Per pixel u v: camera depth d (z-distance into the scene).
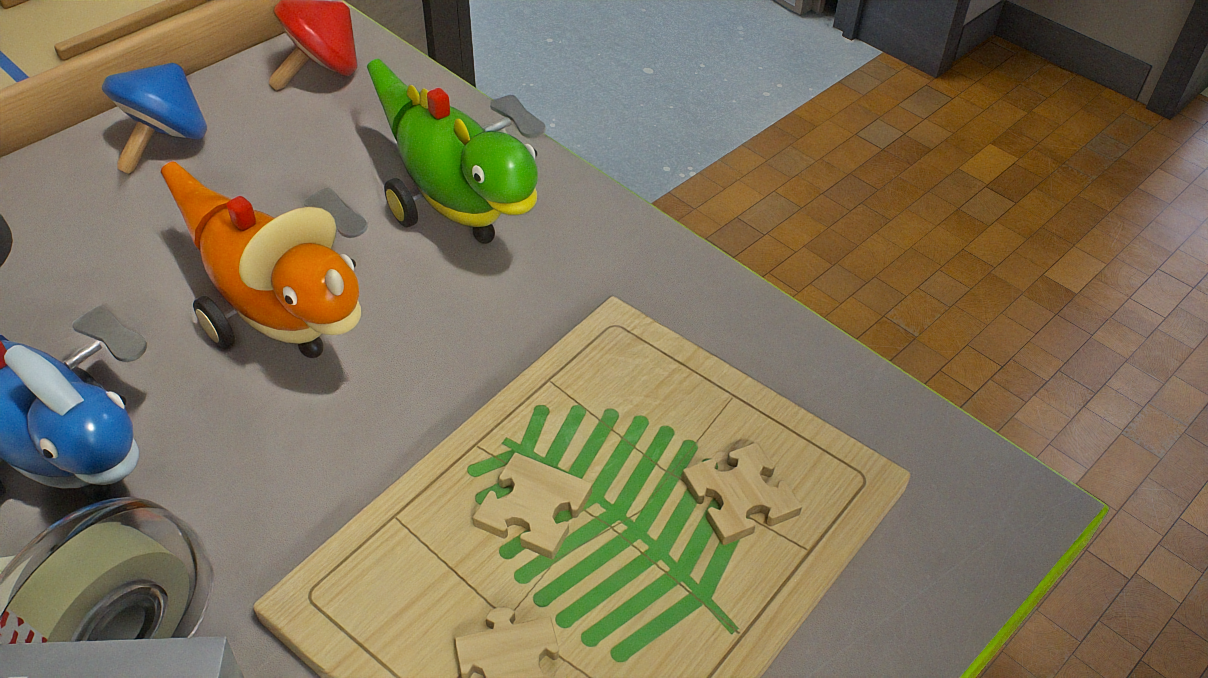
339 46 0.588
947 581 0.411
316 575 0.393
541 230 0.536
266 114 0.593
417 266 0.517
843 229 1.652
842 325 1.519
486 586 0.392
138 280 0.507
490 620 0.377
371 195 0.551
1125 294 1.572
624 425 0.442
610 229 0.538
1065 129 1.831
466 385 0.469
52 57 0.610
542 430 0.439
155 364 0.473
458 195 0.497
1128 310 1.551
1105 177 1.748
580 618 0.384
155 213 0.538
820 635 0.395
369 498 0.430
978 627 0.399
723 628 0.383
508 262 0.521
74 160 0.564
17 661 0.207
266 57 0.629
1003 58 1.967
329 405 0.460
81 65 0.568
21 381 0.395
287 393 0.464
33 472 0.403
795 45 1.980
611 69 1.917
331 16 0.589
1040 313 1.543
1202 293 1.577
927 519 0.429
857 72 1.928
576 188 0.558
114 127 0.583
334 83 0.613
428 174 0.502
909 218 1.672
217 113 0.593
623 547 0.404
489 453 0.431
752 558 0.402
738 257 1.606
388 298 0.503
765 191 1.707
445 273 0.515
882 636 0.395
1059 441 1.392
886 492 0.423
